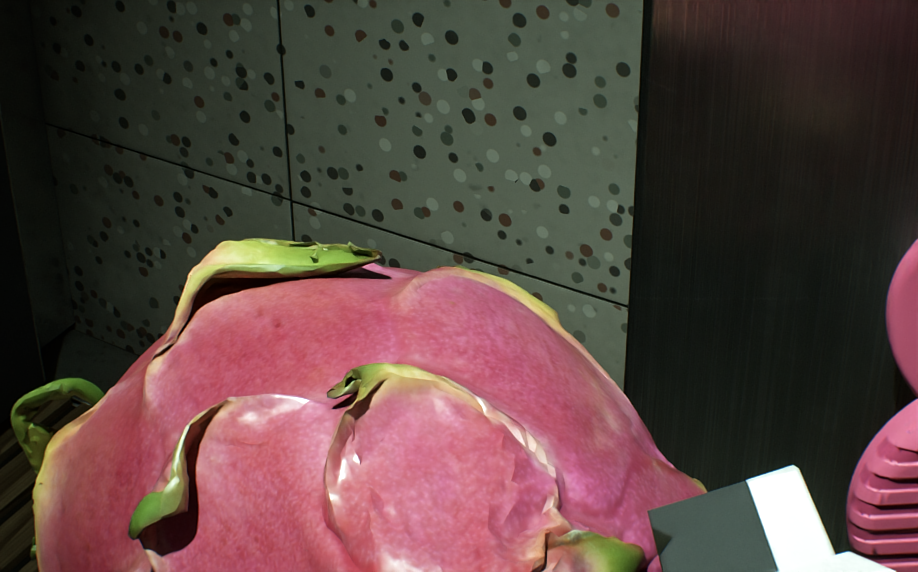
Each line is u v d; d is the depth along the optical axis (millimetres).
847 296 253
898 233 243
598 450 166
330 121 1540
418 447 158
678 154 257
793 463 274
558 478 160
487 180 1476
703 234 261
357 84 1501
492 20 1391
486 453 157
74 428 197
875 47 230
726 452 280
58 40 1682
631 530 161
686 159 256
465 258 1535
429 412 161
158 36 1604
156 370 184
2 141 1605
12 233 1655
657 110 255
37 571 1564
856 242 247
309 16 1492
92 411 195
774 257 256
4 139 1638
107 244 1795
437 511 153
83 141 1735
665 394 281
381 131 1513
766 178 250
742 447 278
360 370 162
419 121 1484
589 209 1433
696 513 151
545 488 156
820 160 244
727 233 259
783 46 238
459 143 1473
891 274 247
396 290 182
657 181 261
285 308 183
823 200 247
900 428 196
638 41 1327
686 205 260
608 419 173
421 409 161
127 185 1731
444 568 148
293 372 172
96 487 185
